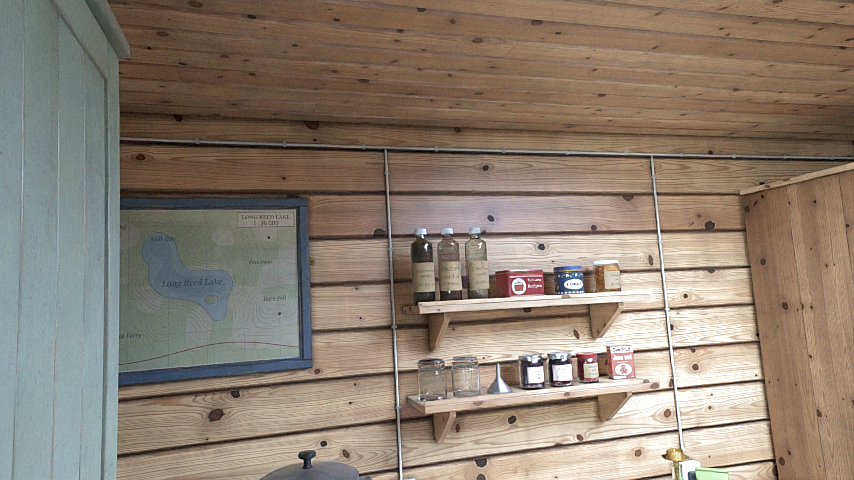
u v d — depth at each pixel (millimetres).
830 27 1269
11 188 437
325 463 1359
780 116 1917
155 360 1485
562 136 1935
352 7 1054
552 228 1883
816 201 1840
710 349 2007
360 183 1709
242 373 1533
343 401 1620
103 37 701
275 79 1365
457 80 1430
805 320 1885
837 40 1339
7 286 427
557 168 1915
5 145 430
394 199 1735
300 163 1663
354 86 1432
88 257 625
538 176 1890
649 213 2002
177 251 1531
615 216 1960
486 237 1813
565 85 1507
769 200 2000
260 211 1606
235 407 1536
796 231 1906
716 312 2033
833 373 1803
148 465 1462
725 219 2095
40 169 495
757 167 2165
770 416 2021
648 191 2012
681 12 1154
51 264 515
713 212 2083
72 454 566
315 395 1599
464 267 1775
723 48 1337
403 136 1767
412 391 1681
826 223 1810
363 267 1682
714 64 1430
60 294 536
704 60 1400
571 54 1314
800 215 1892
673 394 1942
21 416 448
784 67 1482
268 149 1641
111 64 733
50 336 510
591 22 1166
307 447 1577
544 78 1453
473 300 1567
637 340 1926
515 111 1695
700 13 1167
